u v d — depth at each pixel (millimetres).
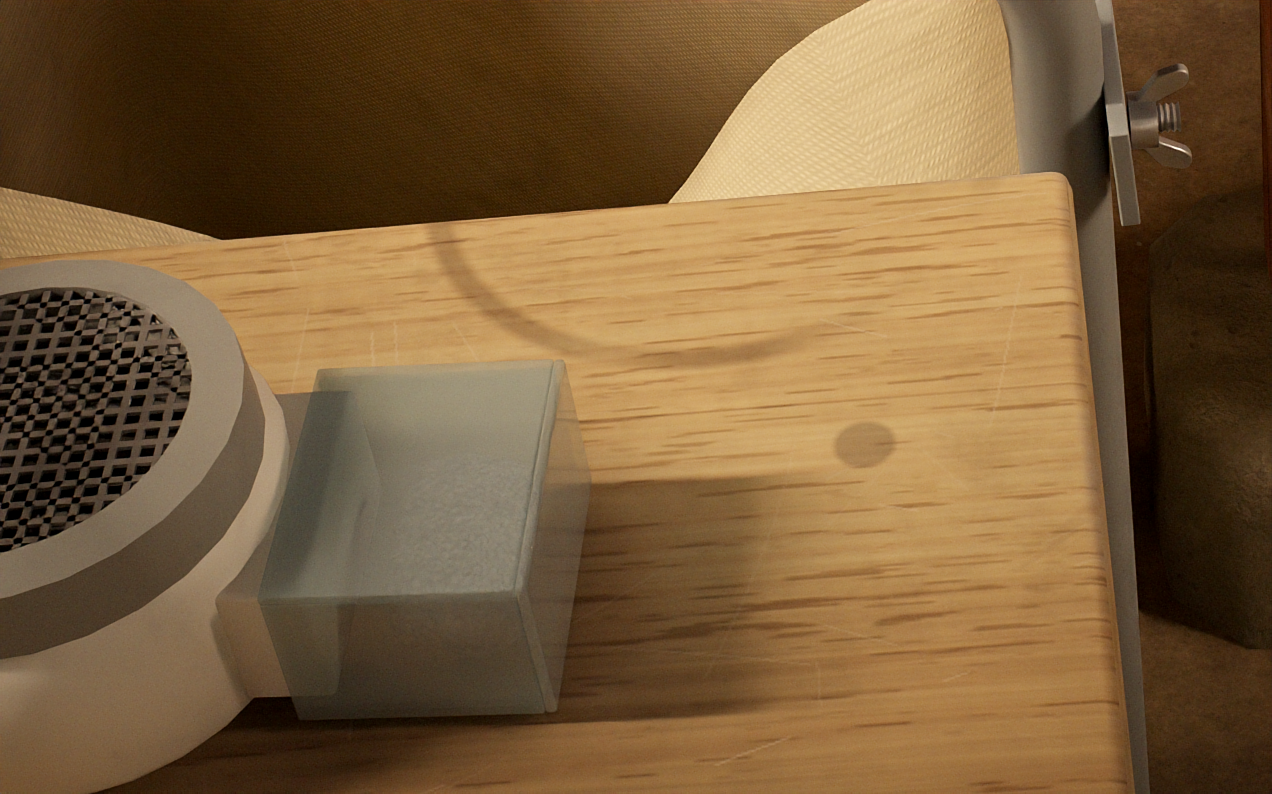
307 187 1340
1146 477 1486
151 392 370
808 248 436
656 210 446
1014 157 735
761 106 755
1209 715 1364
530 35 1315
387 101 1313
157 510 354
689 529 394
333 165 1331
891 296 425
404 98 1314
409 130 1323
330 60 1298
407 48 1307
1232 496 1346
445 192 1345
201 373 371
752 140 755
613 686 374
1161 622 1411
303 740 372
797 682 371
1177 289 1423
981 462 397
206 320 380
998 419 404
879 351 417
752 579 385
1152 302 1432
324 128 1316
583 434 410
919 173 726
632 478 402
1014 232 433
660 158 1346
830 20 1285
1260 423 1345
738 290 430
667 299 430
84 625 351
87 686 354
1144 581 1432
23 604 347
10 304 388
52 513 355
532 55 1319
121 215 781
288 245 449
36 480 360
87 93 1274
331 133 1318
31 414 369
